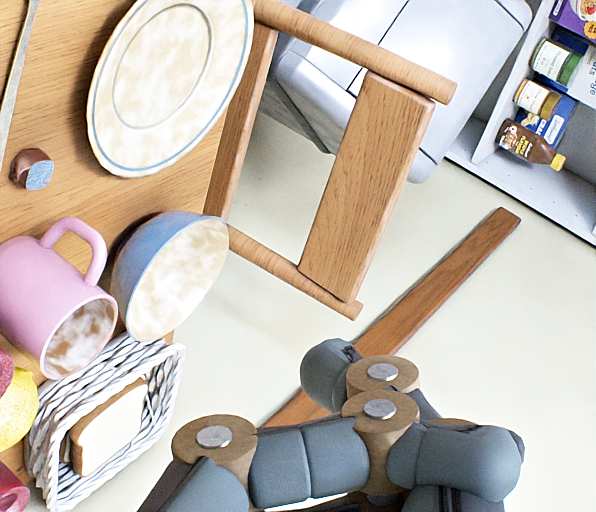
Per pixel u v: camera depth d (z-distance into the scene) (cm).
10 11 45.5
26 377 62.9
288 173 156.2
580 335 138.5
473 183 176.3
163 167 67.4
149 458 91.6
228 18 64.0
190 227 77.0
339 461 11.9
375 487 12.3
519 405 118.1
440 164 179.4
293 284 99.6
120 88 58.7
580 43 166.6
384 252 142.6
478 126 196.9
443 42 107.0
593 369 131.0
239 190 146.0
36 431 73.0
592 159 186.6
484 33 108.8
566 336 137.0
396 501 13.0
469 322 132.3
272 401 105.1
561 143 190.1
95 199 64.9
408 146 82.4
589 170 188.2
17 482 65.0
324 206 92.4
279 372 110.0
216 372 106.6
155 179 71.2
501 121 174.0
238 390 105.0
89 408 71.6
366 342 118.2
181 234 77.6
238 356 110.4
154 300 78.1
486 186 177.1
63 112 55.3
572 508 102.9
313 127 120.9
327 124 111.0
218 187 99.3
